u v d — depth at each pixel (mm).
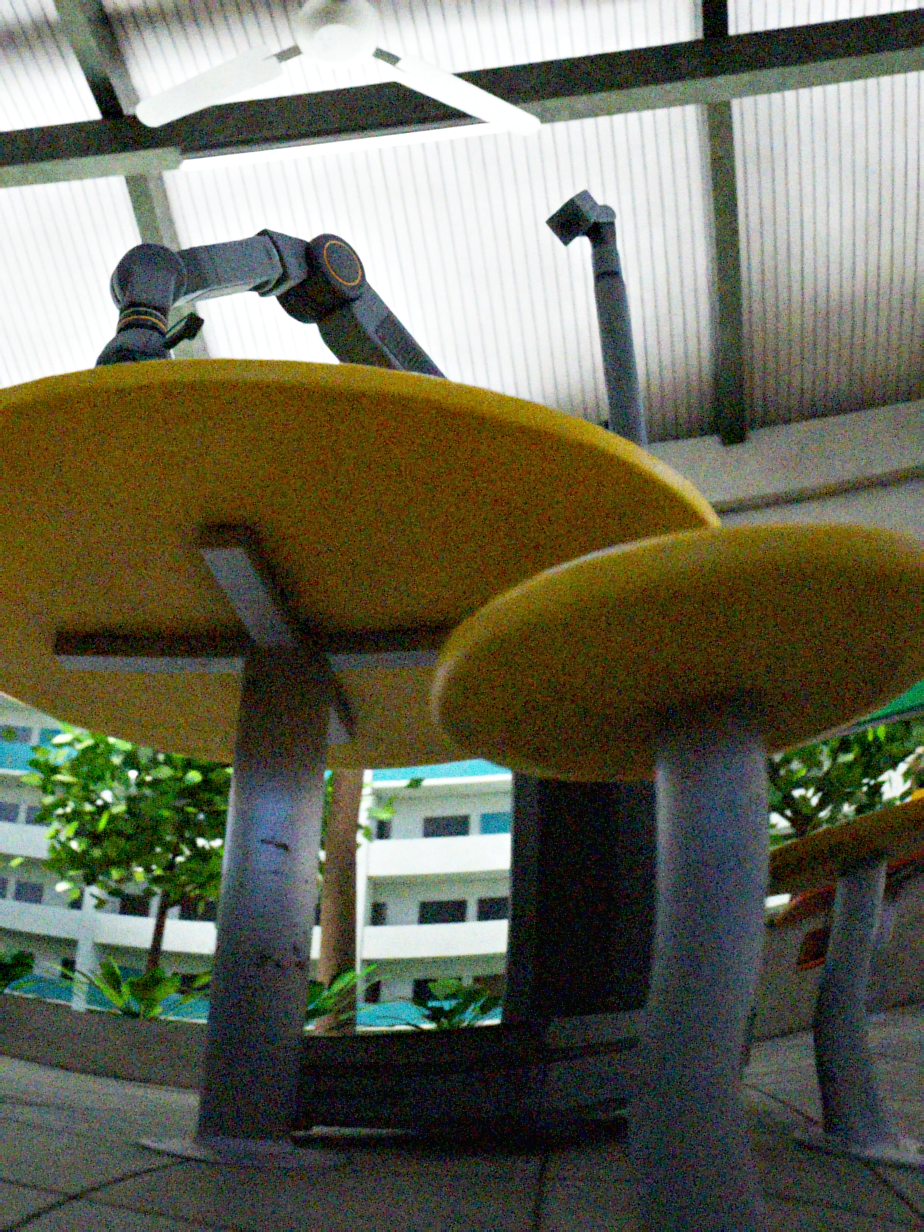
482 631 559
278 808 1005
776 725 596
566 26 4742
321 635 1173
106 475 1007
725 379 5034
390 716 1311
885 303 5028
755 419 5304
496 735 599
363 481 985
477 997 3455
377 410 928
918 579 507
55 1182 449
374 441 948
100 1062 3184
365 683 1249
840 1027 699
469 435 939
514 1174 562
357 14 3508
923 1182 568
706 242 5044
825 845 900
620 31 4740
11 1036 3310
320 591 1112
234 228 5297
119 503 1035
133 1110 1046
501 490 984
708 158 4752
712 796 514
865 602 506
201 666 1190
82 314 5559
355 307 1673
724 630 512
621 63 4481
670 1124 318
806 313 5091
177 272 1465
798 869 919
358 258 1722
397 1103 784
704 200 4982
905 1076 954
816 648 526
